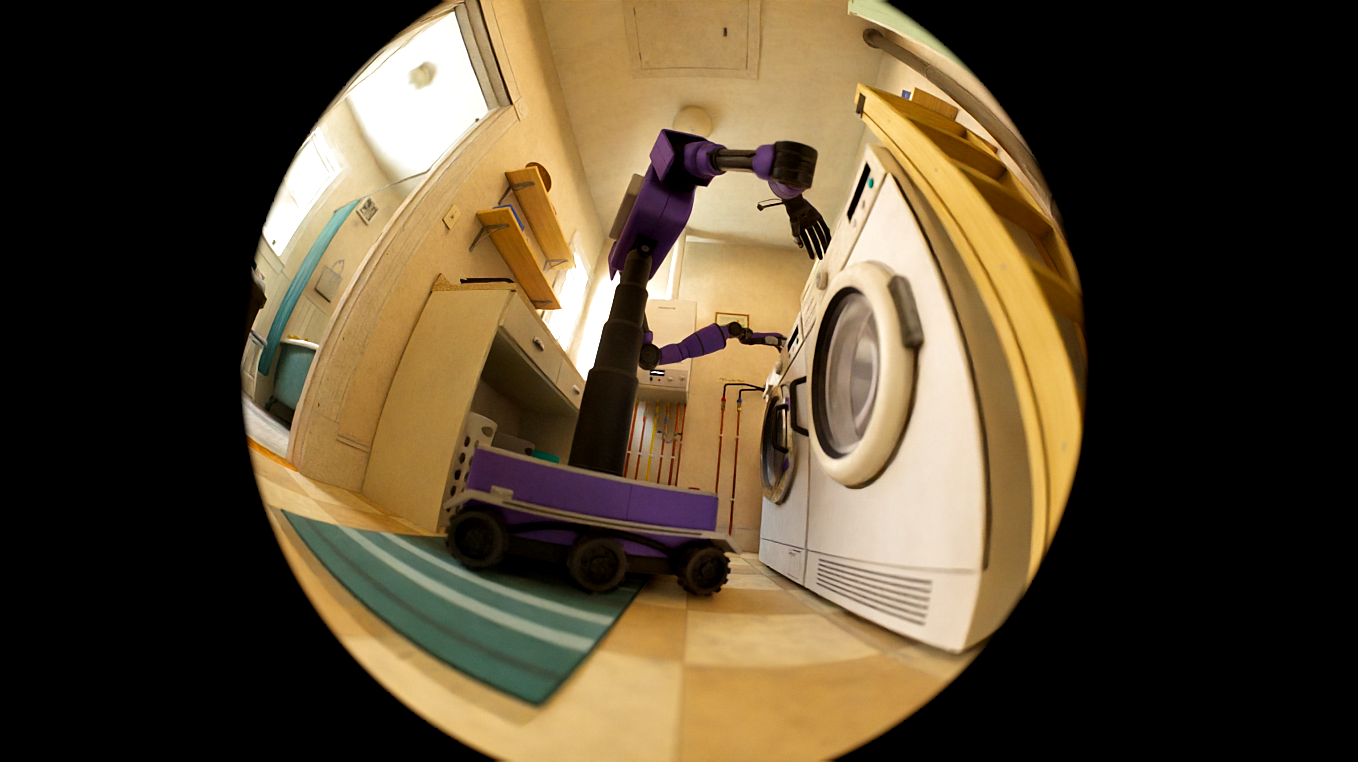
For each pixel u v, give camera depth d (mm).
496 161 1453
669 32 1452
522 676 219
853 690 212
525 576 622
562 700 200
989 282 308
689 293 2982
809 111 1833
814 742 127
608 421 935
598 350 1071
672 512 806
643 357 1562
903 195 475
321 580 182
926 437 399
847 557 578
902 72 1087
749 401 2499
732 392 2542
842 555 602
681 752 138
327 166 1651
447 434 902
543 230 1954
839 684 236
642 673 293
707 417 2472
